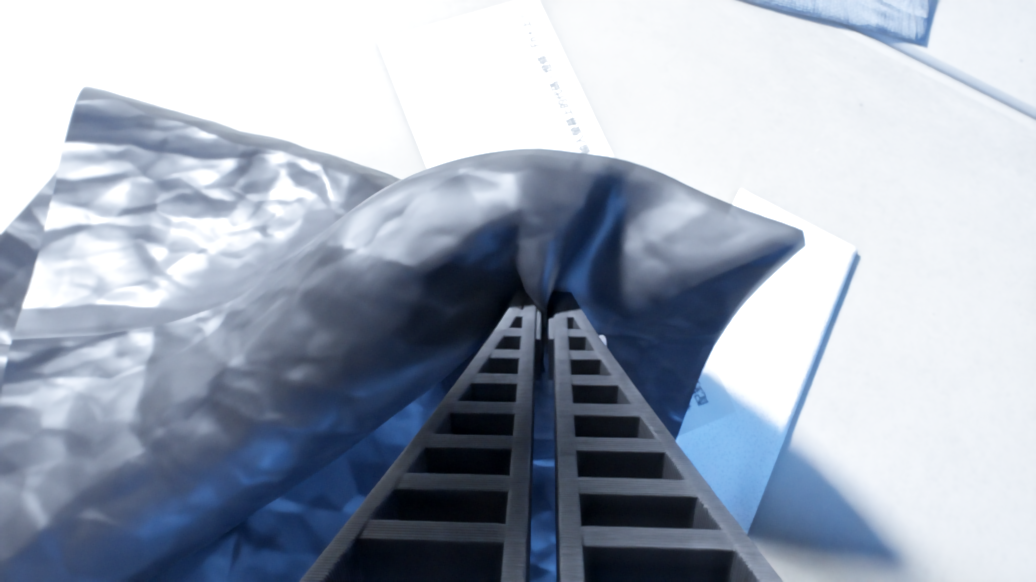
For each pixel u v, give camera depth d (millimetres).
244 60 200
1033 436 184
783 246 124
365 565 74
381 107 199
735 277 128
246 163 172
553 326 123
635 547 71
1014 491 180
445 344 128
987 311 195
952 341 191
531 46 207
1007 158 211
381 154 195
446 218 124
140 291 153
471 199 124
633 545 71
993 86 218
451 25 207
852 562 171
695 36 215
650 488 79
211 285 153
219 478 122
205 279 155
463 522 74
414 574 75
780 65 214
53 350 142
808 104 211
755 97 210
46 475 128
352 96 199
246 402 124
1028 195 207
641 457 87
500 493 80
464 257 125
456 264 125
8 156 186
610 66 209
